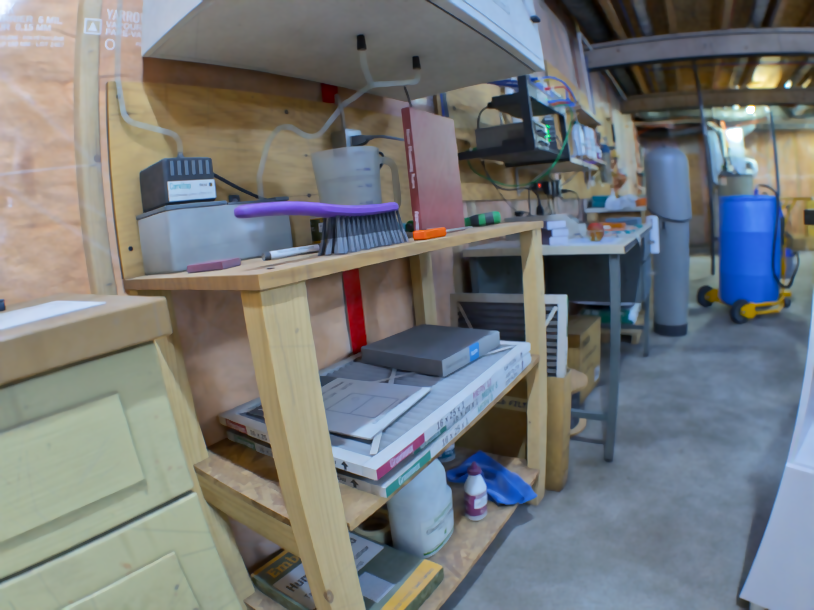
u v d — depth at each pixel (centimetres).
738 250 266.3
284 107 93.5
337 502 54.4
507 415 135.9
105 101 64.0
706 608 70.0
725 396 167.9
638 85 560.7
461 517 105.5
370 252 57.9
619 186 452.1
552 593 88.8
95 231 63.6
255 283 44.3
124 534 30.7
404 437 67.9
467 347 98.3
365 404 81.3
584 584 89.3
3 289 51.8
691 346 237.4
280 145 93.4
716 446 133.1
